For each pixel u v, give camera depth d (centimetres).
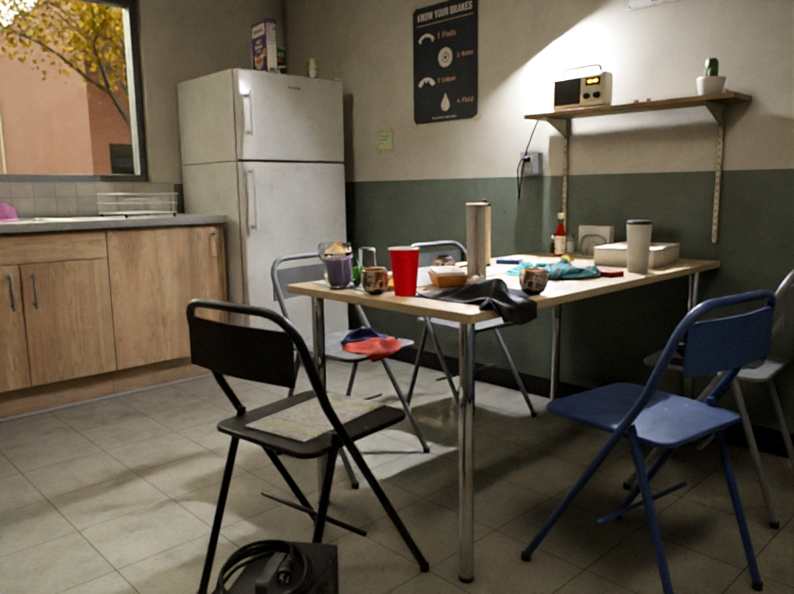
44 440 282.9
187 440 280.6
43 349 311.3
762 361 219.1
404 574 180.5
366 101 400.4
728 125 255.3
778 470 242.9
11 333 301.2
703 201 265.3
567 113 283.1
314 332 211.5
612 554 188.9
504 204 335.8
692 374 144.4
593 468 163.9
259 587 121.2
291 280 260.0
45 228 302.8
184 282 356.6
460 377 168.3
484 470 246.5
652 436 155.2
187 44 404.1
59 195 362.3
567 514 212.4
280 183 372.1
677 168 271.2
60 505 223.4
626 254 243.0
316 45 428.2
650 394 149.4
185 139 396.2
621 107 265.4
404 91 376.7
